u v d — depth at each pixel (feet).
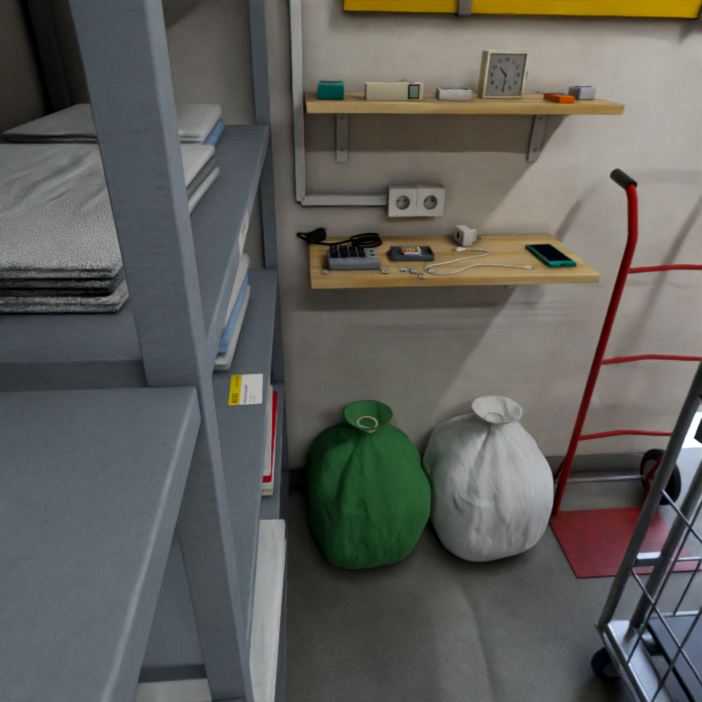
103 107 0.917
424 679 4.733
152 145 0.953
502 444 5.332
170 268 1.067
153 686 2.797
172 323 1.126
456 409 6.388
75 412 1.107
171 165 0.981
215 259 1.852
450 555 5.860
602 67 4.672
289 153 4.812
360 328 5.745
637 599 5.435
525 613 5.286
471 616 5.251
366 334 5.787
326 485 5.213
